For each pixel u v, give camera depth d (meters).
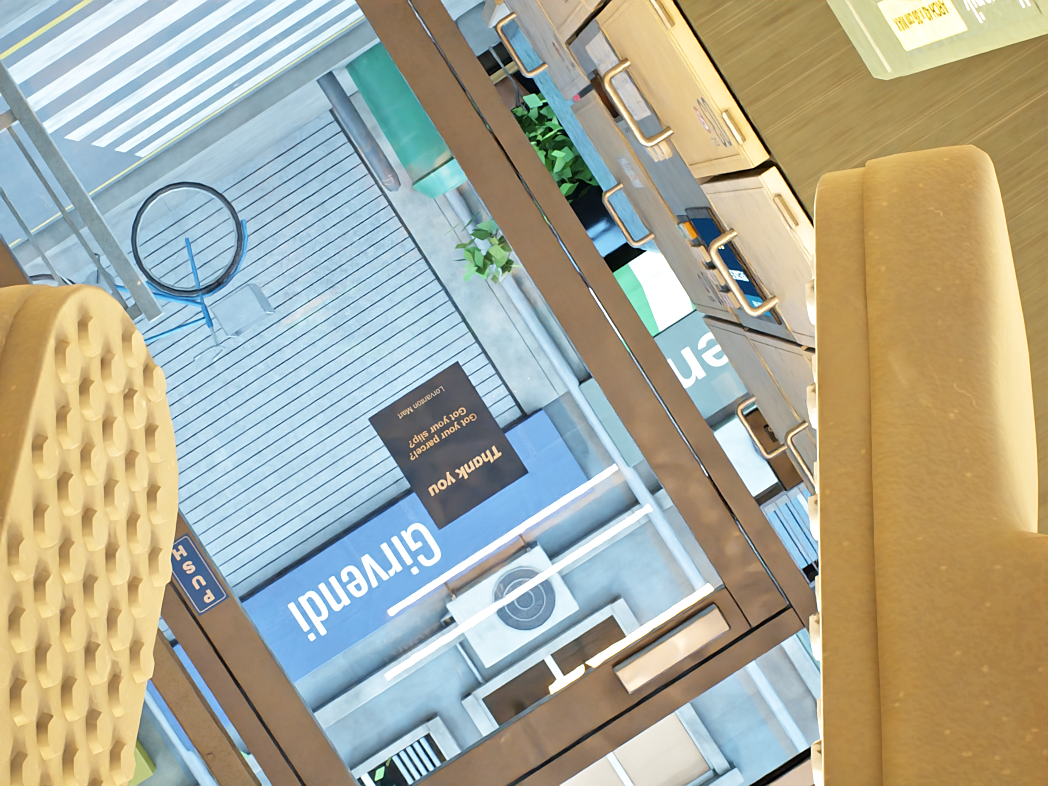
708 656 4.855
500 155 4.747
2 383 0.168
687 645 4.781
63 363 0.171
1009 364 0.151
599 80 2.942
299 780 4.820
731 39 2.189
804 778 4.657
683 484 4.804
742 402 3.535
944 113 2.200
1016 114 2.202
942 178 0.156
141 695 0.178
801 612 4.822
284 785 4.812
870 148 2.200
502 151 4.748
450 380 4.793
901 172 0.157
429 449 4.801
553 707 4.827
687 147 2.544
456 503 4.810
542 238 4.761
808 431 3.112
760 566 4.820
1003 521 0.138
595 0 2.533
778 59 2.191
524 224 4.757
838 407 0.146
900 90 2.197
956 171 0.156
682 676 4.831
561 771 4.830
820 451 0.145
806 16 2.190
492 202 4.752
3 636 0.158
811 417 0.149
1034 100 2.202
